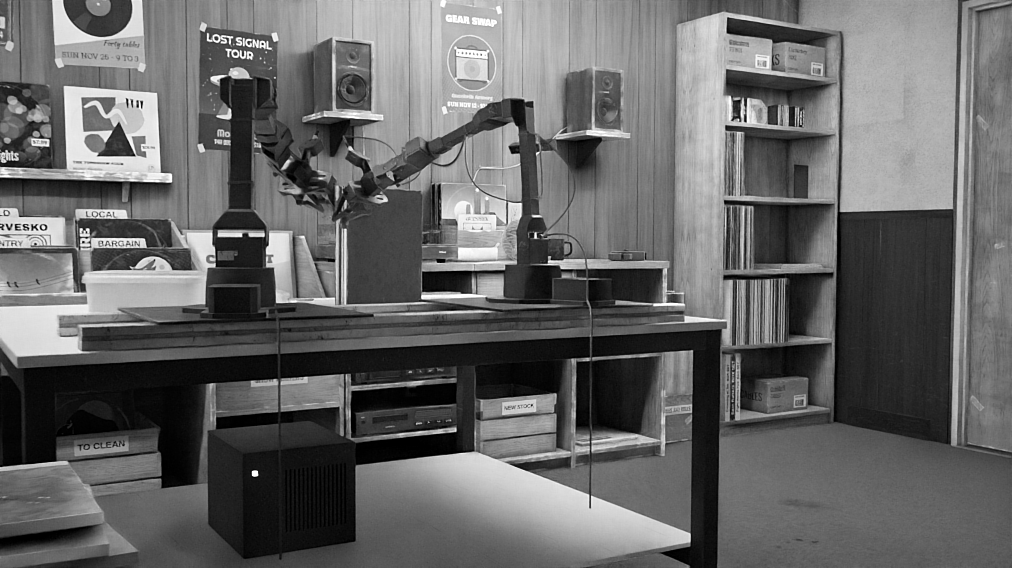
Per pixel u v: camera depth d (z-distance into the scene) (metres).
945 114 4.625
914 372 4.796
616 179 4.782
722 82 4.665
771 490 3.776
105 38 3.576
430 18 4.238
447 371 3.812
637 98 4.827
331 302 2.841
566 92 4.612
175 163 3.721
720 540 3.143
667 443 4.641
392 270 2.697
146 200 3.673
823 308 5.172
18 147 3.413
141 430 3.206
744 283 4.795
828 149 5.123
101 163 3.546
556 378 4.200
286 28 3.917
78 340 1.630
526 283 2.167
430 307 2.238
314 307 1.998
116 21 3.593
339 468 2.307
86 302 3.002
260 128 2.094
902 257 4.840
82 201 3.561
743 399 5.107
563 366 4.154
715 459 2.315
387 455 4.042
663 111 4.913
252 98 1.901
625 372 4.571
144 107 3.644
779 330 4.917
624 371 4.577
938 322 4.679
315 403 3.516
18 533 0.823
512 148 2.975
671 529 2.445
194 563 2.174
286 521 2.247
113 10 3.586
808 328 5.261
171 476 3.585
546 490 2.820
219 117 3.797
